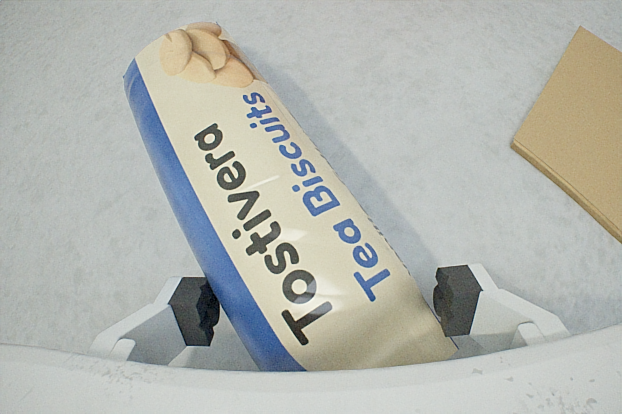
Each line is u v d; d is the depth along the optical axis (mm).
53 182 171
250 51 188
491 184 152
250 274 88
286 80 179
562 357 56
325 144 164
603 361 53
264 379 61
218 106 105
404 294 95
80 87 195
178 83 110
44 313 145
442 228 147
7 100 202
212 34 123
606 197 140
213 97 107
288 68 182
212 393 56
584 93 160
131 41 204
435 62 177
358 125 167
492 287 94
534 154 150
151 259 151
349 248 90
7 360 58
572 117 155
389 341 105
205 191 97
